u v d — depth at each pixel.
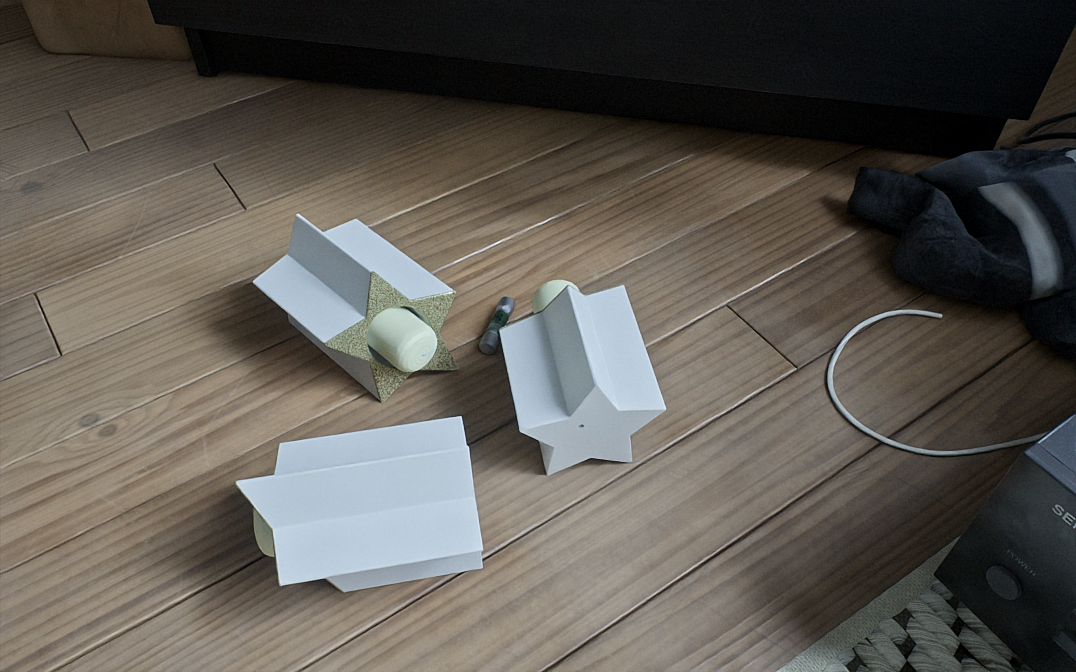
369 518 0.528
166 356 0.693
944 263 0.708
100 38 0.953
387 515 0.529
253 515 0.547
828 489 0.618
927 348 0.703
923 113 0.828
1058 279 0.680
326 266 0.649
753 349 0.701
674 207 0.812
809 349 0.702
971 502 0.612
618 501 0.611
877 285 0.748
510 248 0.776
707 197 0.822
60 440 0.642
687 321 0.720
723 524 0.600
